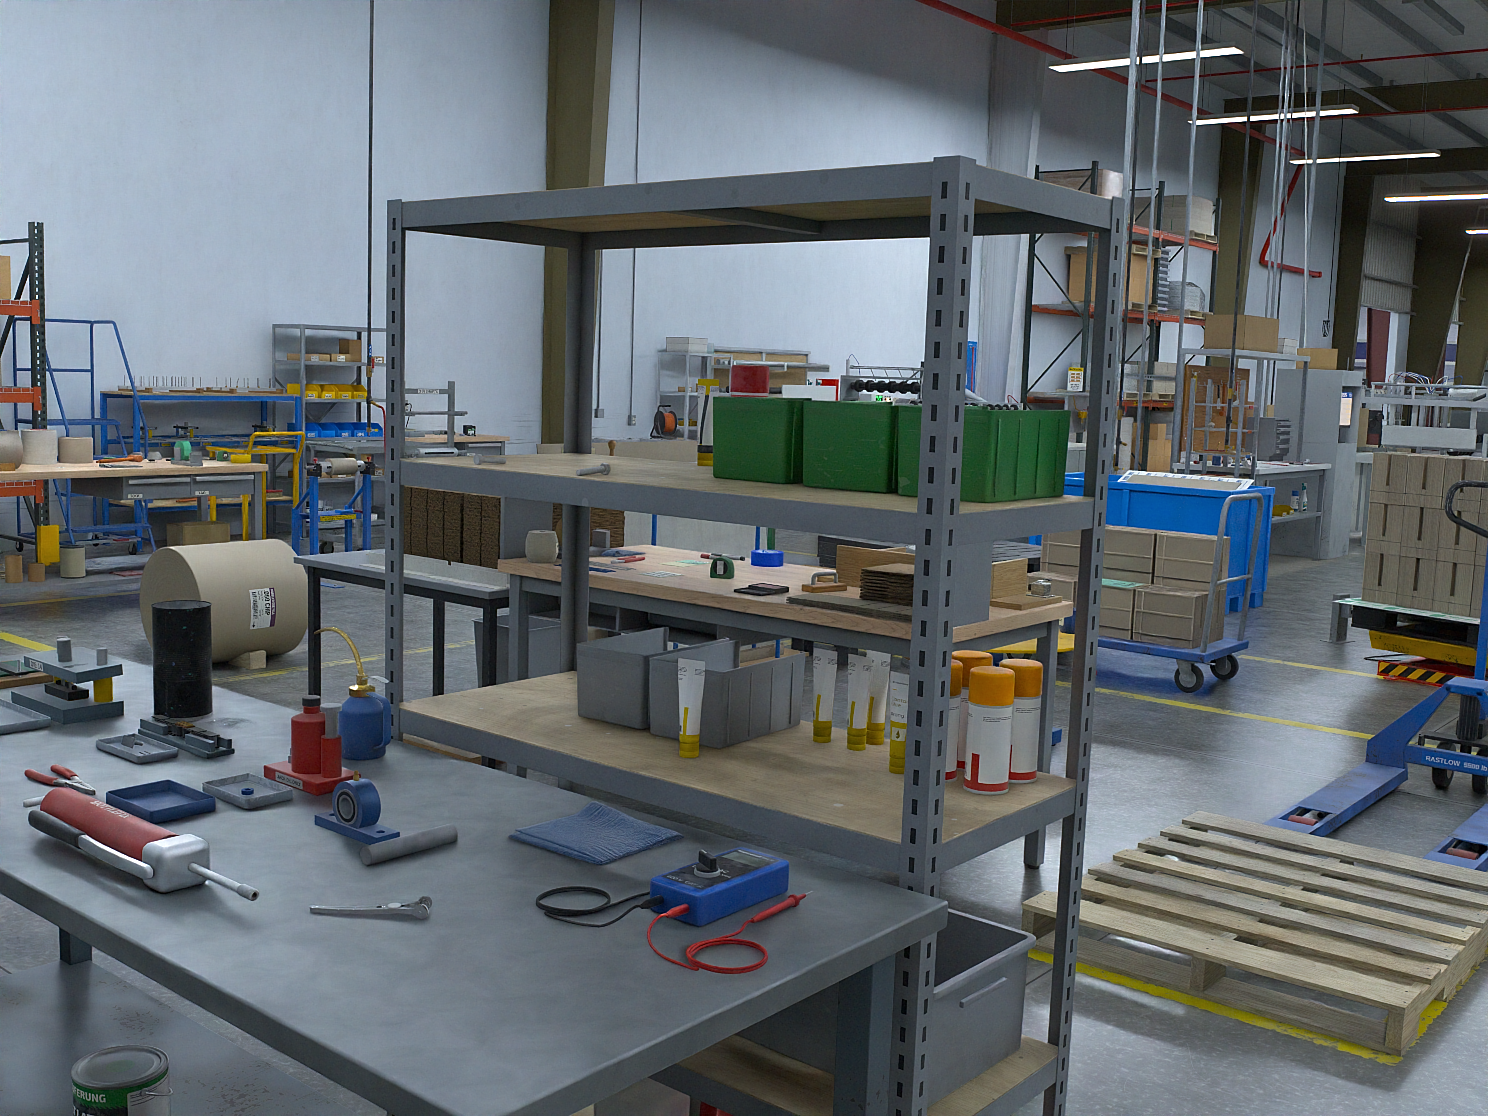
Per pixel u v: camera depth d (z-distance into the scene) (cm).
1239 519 1011.7
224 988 148.2
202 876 173.0
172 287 1210.1
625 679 242.8
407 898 175.4
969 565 408.9
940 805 186.7
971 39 2105.6
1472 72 2568.0
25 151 1104.9
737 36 1717.0
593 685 247.2
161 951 156.7
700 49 1670.8
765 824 201.8
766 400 219.5
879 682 236.5
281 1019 141.8
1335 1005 370.0
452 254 1430.7
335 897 174.8
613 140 1581.0
